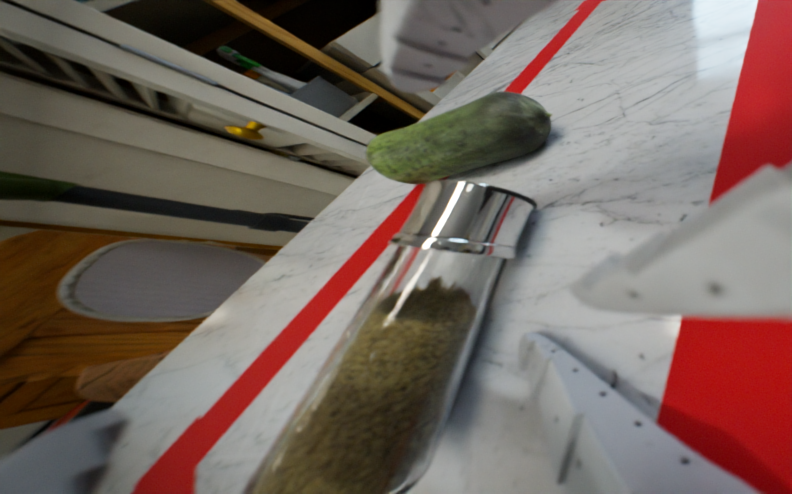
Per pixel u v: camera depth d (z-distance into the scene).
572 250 0.107
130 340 0.530
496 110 0.127
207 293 0.655
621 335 0.080
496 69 0.321
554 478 0.066
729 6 0.181
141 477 0.127
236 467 0.108
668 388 0.068
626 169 0.123
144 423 0.155
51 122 0.337
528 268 0.110
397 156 0.153
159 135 0.401
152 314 0.562
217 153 0.448
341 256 0.184
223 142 0.453
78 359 0.476
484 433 0.079
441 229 0.084
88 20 0.233
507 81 0.275
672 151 0.118
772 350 0.064
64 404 0.980
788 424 0.056
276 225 0.389
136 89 0.351
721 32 0.164
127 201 0.292
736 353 0.066
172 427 0.142
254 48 0.960
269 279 0.210
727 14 0.175
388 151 0.154
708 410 0.062
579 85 0.199
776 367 0.062
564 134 0.165
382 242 0.173
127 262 0.596
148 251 0.645
